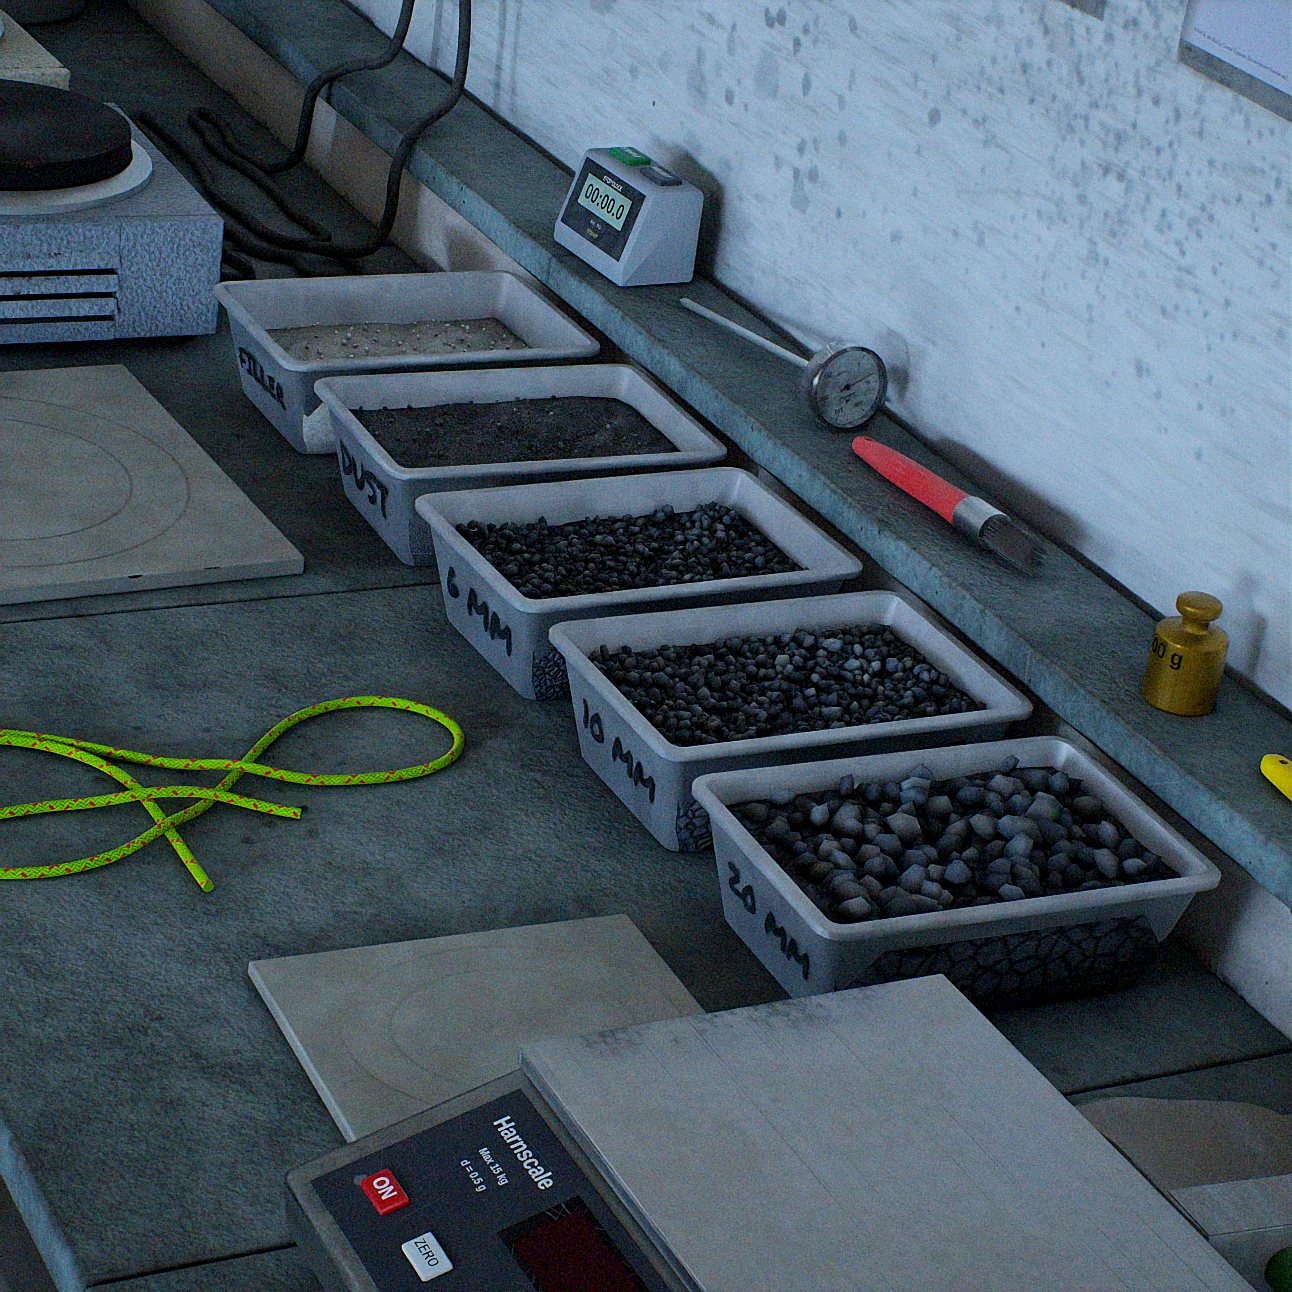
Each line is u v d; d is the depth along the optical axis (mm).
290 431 2030
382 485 1885
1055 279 1813
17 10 2837
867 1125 1241
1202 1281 1176
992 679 1690
